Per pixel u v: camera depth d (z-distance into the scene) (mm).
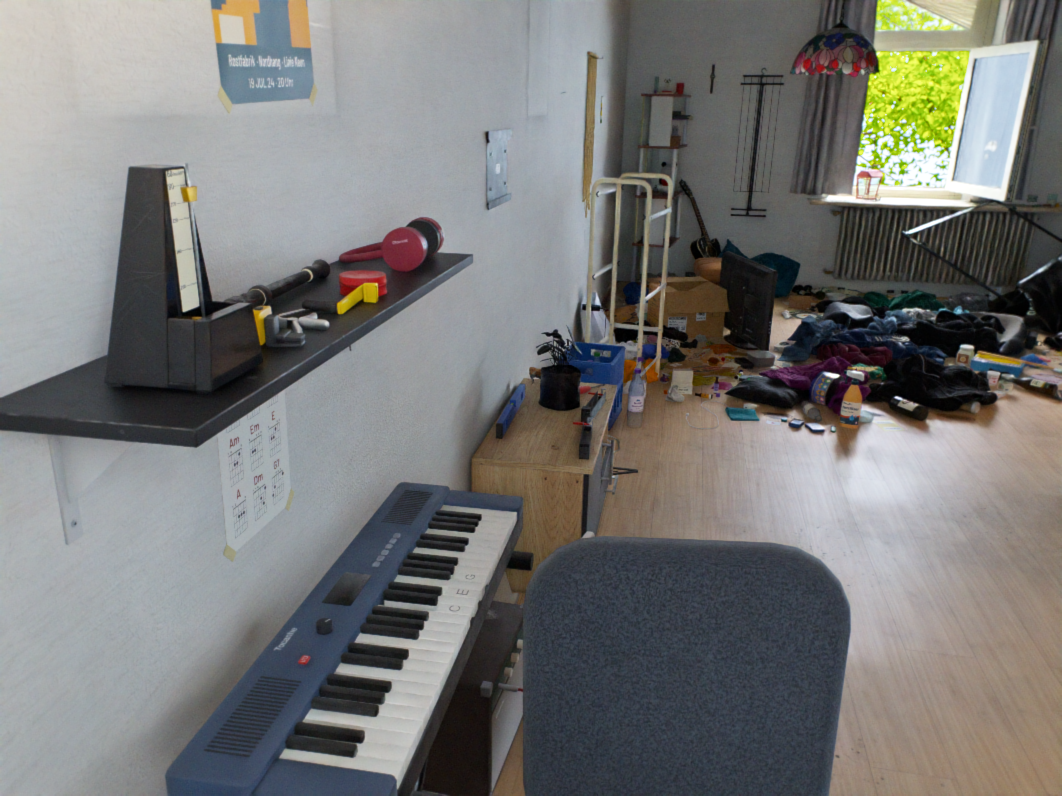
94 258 944
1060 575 3014
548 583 1023
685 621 1026
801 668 1034
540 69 3442
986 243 7224
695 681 1043
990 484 3736
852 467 3875
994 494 3638
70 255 908
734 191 7540
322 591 1308
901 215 7210
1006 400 4840
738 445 4097
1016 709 2332
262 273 1314
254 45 1242
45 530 904
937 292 7518
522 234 3336
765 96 7260
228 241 1211
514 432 2902
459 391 2556
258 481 1351
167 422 774
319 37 1449
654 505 3454
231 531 1281
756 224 7595
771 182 7465
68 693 961
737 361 5404
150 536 1084
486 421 2957
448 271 1523
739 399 4752
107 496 996
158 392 851
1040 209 6922
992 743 2204
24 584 882
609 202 6782
